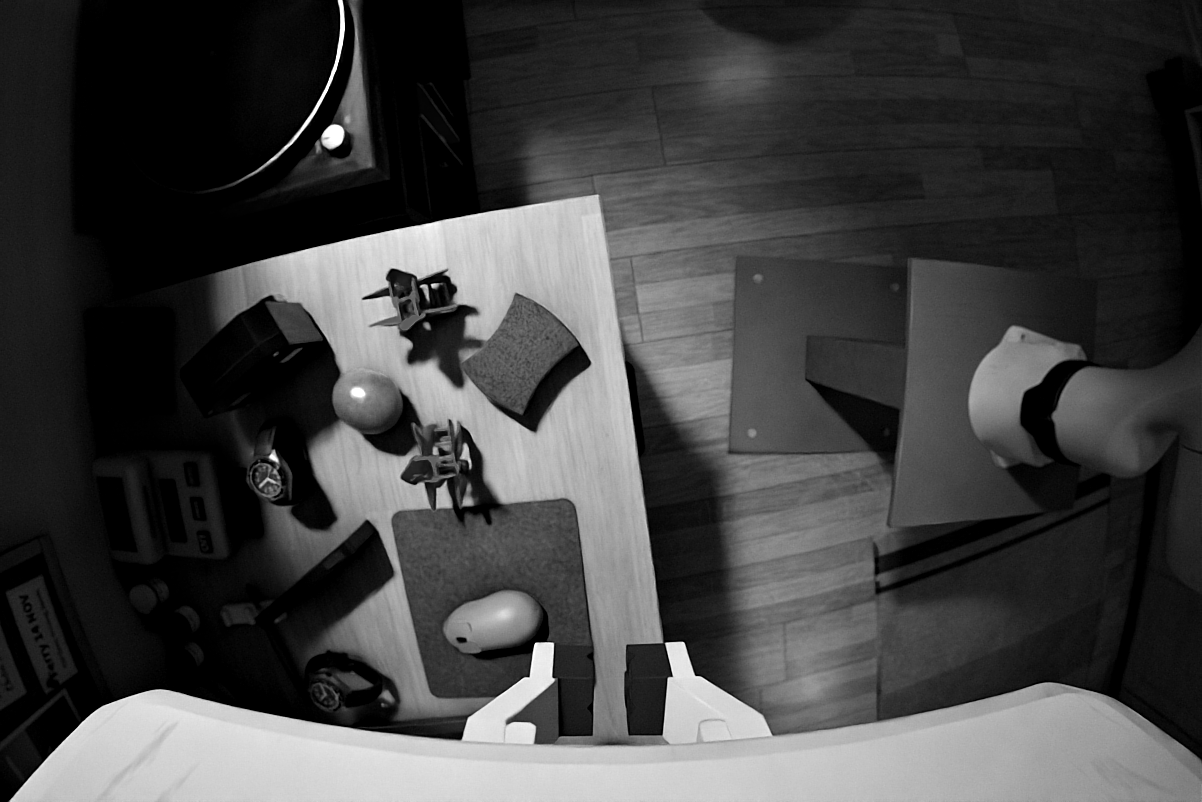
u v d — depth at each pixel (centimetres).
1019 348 58.6
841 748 7.8
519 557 51.9
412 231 48.6
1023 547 132.8
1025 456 57.0
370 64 49.2
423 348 49.8
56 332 46.4
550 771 7.6
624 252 122.1
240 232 55.8
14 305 40.5
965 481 64.2
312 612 52.5
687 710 10.9
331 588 52.2
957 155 121.0
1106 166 121.7
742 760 7.8
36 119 42.2
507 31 115.8
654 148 119.7
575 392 50.6
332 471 50.9
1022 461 58.4
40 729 32.0
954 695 137.8
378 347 49.7
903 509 64.3
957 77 118.6
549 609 52.5
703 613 132.0
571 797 7.1
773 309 122.9
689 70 117.8
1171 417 34.4
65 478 45.3
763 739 8.4
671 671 11.8
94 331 42.8
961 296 61.5
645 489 128.0
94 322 42.7
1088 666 140.0
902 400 63.4
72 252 49.3
